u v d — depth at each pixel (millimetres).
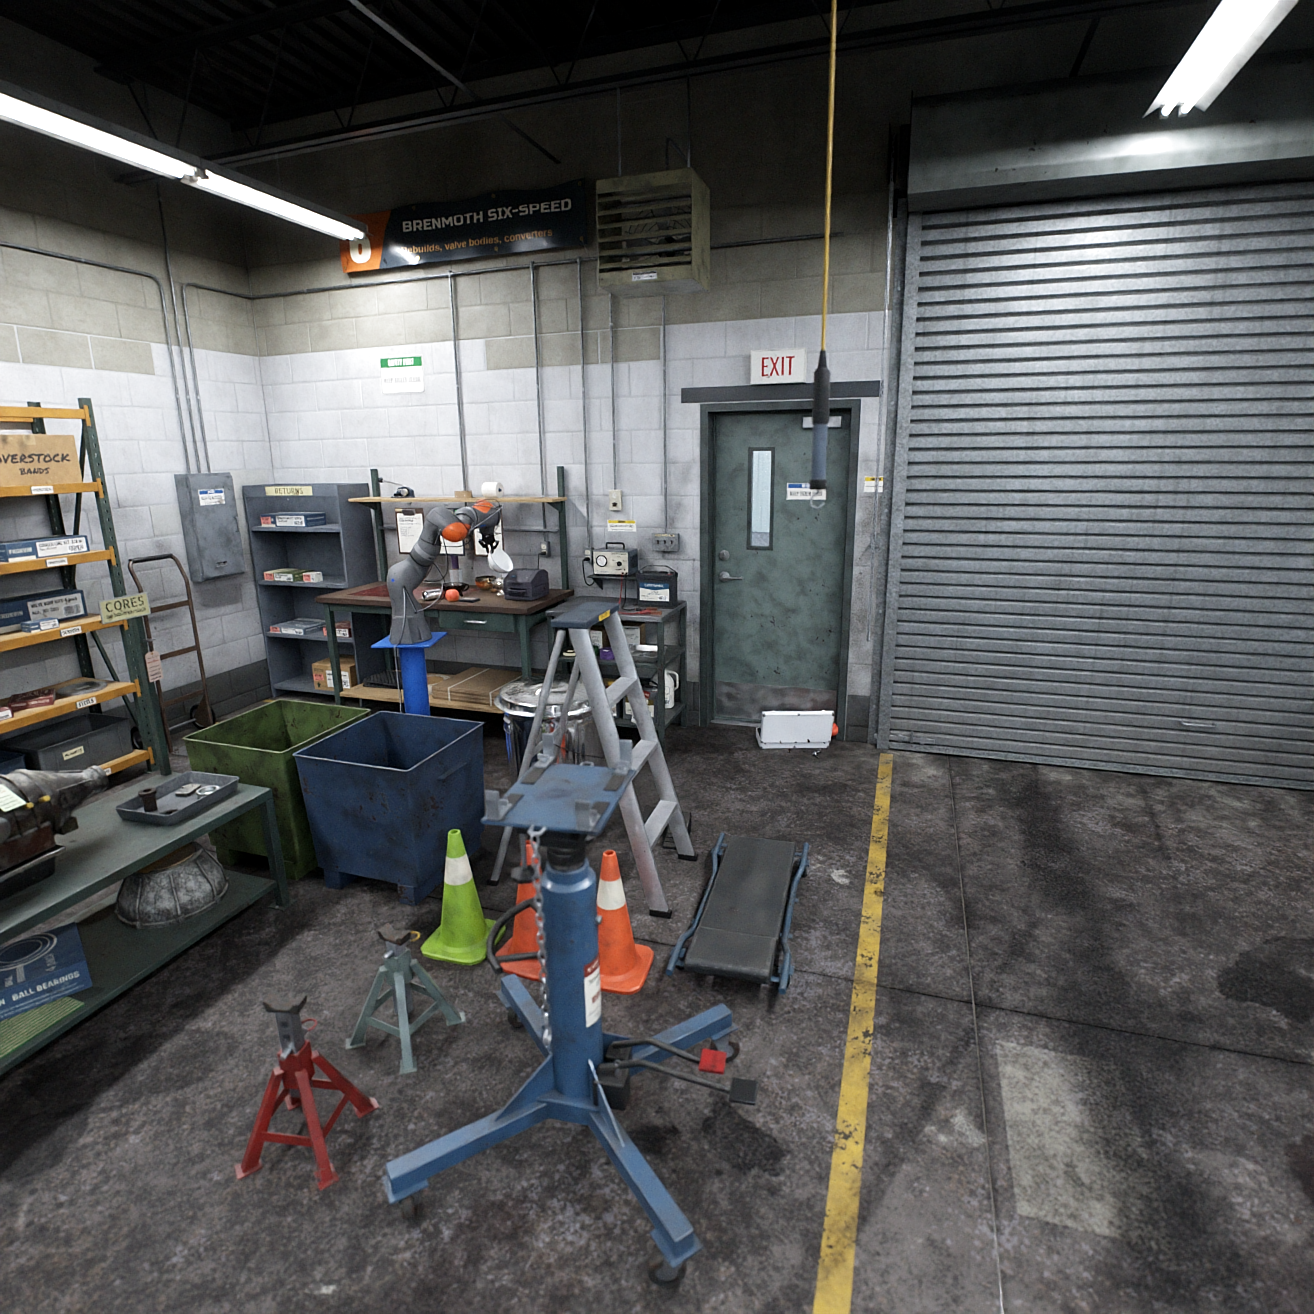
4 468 3607
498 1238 1741
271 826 2982
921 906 3017
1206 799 3878
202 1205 1817
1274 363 3564
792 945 2793
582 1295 1616
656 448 4706
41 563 3756
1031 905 3006
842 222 4067
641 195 3352
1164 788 4016
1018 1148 1945
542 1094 1919
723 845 3362
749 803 3939
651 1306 1592
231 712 5482
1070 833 3566
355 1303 1600
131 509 4656
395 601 4178
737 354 4413
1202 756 4084
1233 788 3996
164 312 4737
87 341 4322
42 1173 1894
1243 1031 2315
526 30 4109
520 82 4425
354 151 4867
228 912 2823
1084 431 3897
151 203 4618
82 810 2792
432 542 4089
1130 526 3932
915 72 3788
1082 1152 1926
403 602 4176
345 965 2711
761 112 4059
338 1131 2029
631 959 2630
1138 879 3168
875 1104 2094
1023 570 4152
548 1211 1805
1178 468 3799
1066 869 3259
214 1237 1739
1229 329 3589
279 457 5653
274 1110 1998
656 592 4660
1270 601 3807
